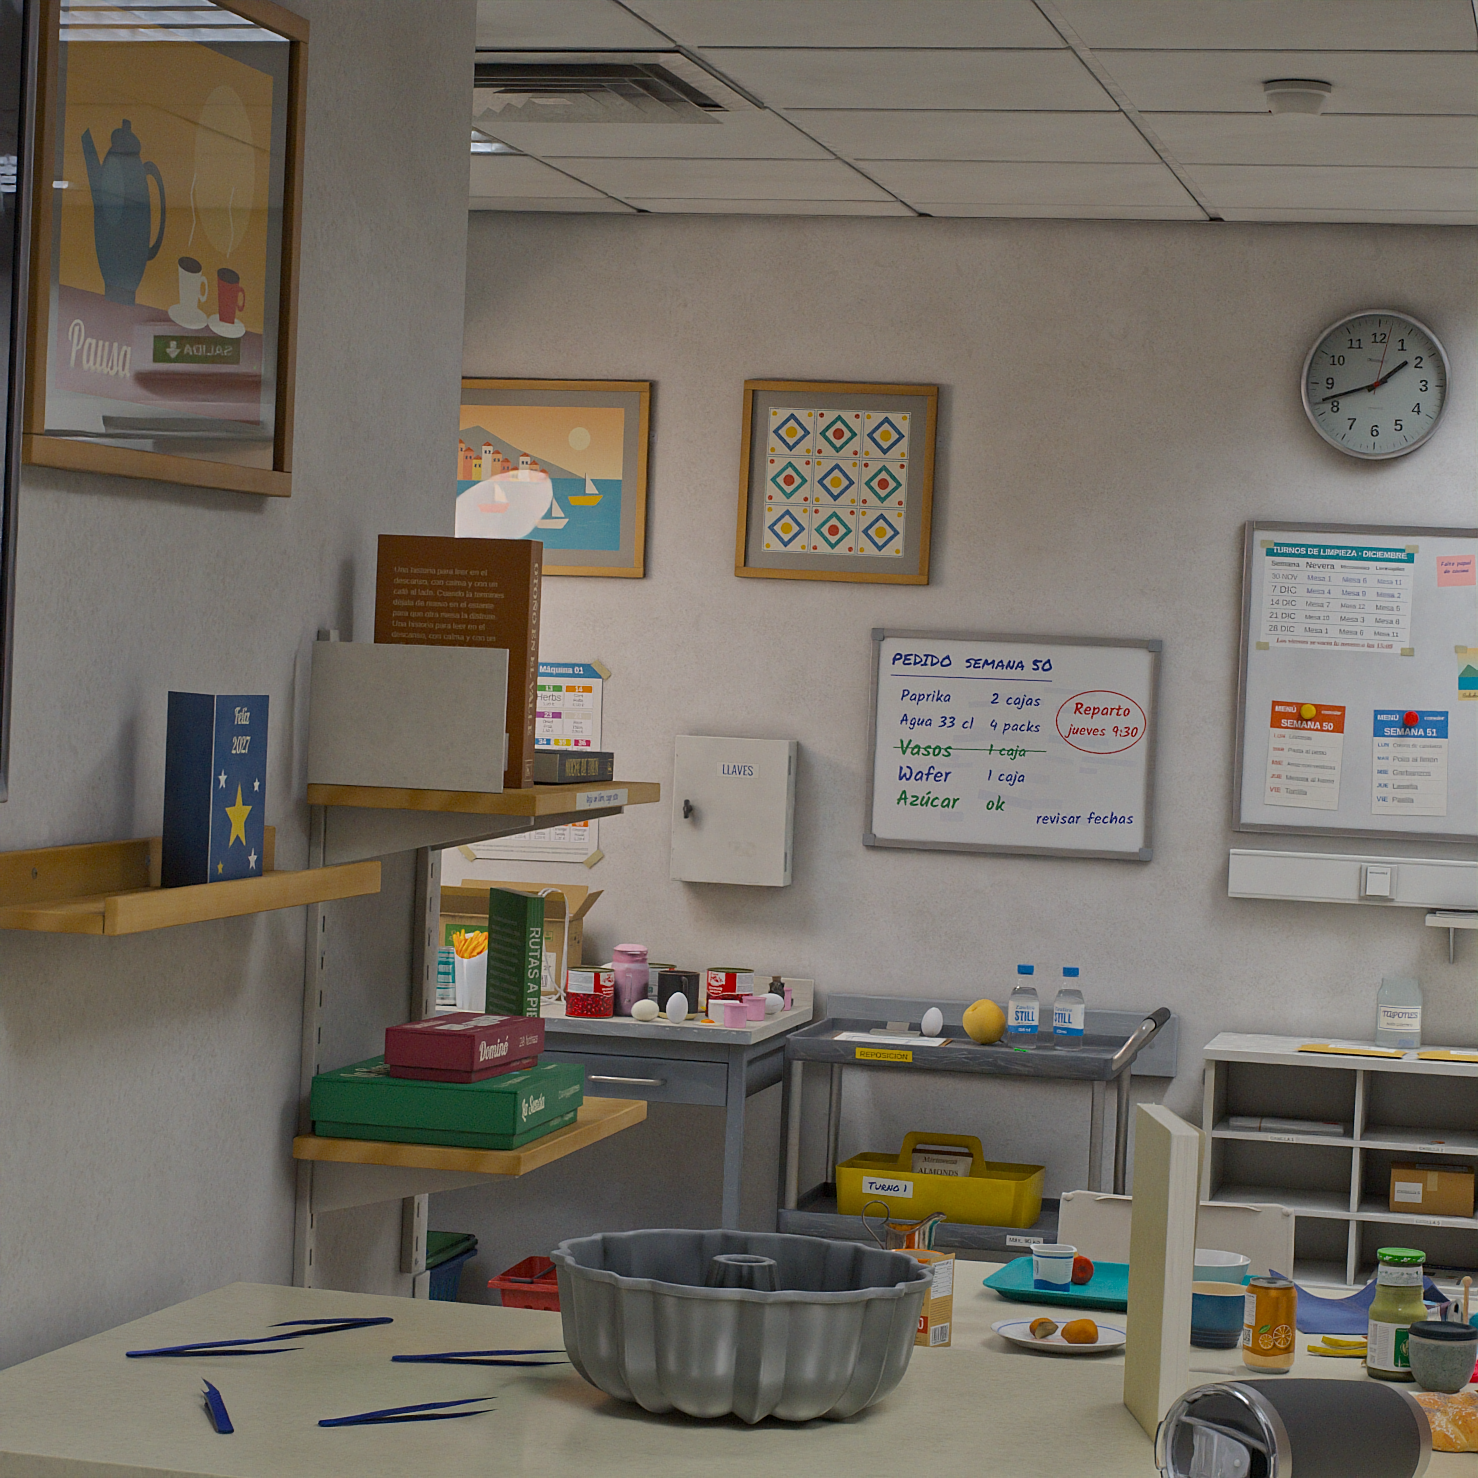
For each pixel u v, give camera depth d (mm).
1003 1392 2569
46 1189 2620
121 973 2737
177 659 2816
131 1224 2779
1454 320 7289
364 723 3062
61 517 2592
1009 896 7510
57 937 2619
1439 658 7293
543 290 7722
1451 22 5047
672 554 7665
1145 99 5854
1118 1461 2359
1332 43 5257
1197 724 7417
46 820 2591
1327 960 7363
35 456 2494
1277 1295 4618
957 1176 7079
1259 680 7375
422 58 3321
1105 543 7455
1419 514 7310
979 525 7515
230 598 2919
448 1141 3068
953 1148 7543
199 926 2887
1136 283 7434
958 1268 5336
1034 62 5533
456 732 3043
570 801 3130
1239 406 7390
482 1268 7780
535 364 7728
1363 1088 7076
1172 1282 2402
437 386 3409
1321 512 7354
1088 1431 2449
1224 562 7400
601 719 7705
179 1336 2644
